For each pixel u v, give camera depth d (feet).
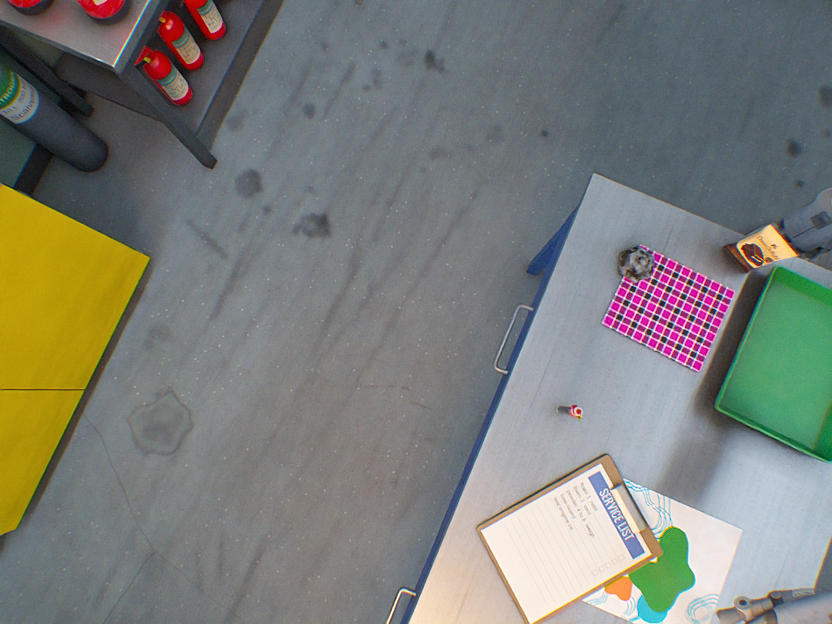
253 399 6.967
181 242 7.208
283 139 7.381
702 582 4.053
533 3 7.629
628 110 7.444
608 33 7.578
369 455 6.888
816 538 4.097
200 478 6.848
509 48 7.547
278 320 7.088
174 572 6.713
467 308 7.113
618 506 4.094
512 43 7.556
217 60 6.745
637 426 4.193
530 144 7.382
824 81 7.504
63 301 5.630
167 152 7.355
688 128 7.416
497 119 7.423
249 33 7.564
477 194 7.296
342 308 7.109
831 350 4.253
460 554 4.077
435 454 6.891
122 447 6.890
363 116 7.423
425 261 7.186
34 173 7.177
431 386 6.992
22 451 5.972
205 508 6.805
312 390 6.982
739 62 7.533
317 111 7.430
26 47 6.341
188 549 6.746
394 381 6.999
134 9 4.913
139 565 6.721
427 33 7.570
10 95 5.607
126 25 4.894
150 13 5.002
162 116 5.899
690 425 4.195
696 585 4.050
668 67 7.520
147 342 7.049
